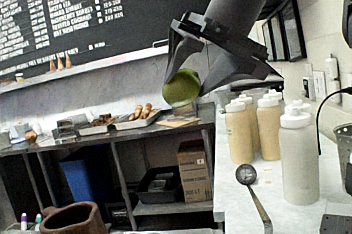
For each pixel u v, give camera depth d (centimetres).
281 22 134.3
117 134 185.5
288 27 121.7
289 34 122.5
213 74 34.1
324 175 66.5
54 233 35.5
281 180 69.9
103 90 256.4
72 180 205.7
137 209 195.2
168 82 34.5
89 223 37.0
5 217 212.7
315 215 50.7
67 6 247.7
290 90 145.2
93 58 253.6
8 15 263.4
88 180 204.7
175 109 216.5
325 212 49.3
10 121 287.5
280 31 136.3
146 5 233.9
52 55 261.3
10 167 215.7
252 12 25.2
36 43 263.1
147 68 243.5
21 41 265.8
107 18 242.7
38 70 268.6
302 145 92.5
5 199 208.0
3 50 272.8
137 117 230.8
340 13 70.2
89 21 247.2
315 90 102.6
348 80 72.1
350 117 75.6
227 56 32.4
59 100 268.5
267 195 63.8
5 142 216.4
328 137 97.0
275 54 158.9
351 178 37.7
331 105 89.7
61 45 257.8
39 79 236.1
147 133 174.4
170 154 257.5
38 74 269.5
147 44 240.6
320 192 58.9
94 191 210.8
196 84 34.0
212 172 174.0
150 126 192.0
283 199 60.1
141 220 225.8
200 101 239.8
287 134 109.2
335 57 79.7
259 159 88.6
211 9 26.3
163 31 235.5
